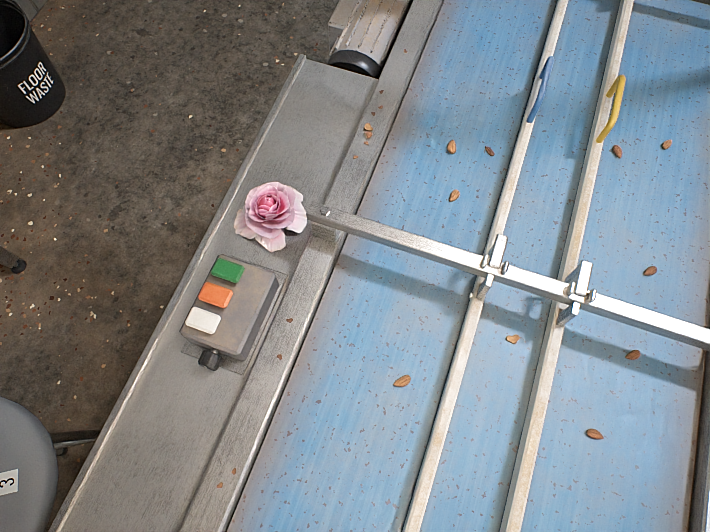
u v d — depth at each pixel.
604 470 0.615
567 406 0.644
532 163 0.782
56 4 2.118
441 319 0.688
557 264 0.718
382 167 0.779
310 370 0.662
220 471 0.592
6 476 0.845
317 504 0.602
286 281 0.728
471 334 0.647
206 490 0.585
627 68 0.853
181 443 0.645
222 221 0.765
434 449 0.595
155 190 1.779
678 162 0.782
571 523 0.594
